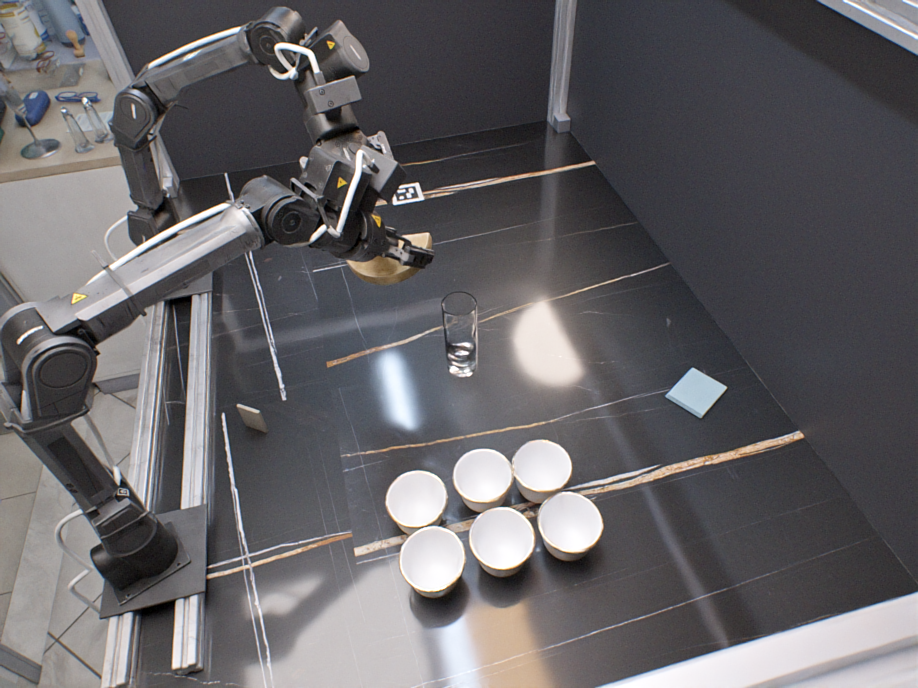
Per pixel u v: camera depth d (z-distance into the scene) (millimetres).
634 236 1403
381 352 1195
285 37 867
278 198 694
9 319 614
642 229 1419
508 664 816
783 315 1018
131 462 1013
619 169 1483
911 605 252
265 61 896
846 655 241
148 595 859
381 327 1240
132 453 1024
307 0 1407
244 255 1411
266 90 1523
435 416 1088
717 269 1173
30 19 2078
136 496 795
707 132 1115
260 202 700
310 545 937
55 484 2029
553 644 830
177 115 1514
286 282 1343
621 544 919
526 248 1390
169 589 863
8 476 2057
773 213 990
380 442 1056
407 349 1198
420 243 950
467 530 943
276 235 707
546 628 844
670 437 1041
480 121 1725
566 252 1375
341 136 942
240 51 903
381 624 856
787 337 1020
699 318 1223
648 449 1027
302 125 1608
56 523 1935
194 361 1157
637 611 854
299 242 749
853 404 910
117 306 627
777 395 1077
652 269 1326
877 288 826
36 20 2152
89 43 2224
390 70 1563
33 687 1612
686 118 1169
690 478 988
